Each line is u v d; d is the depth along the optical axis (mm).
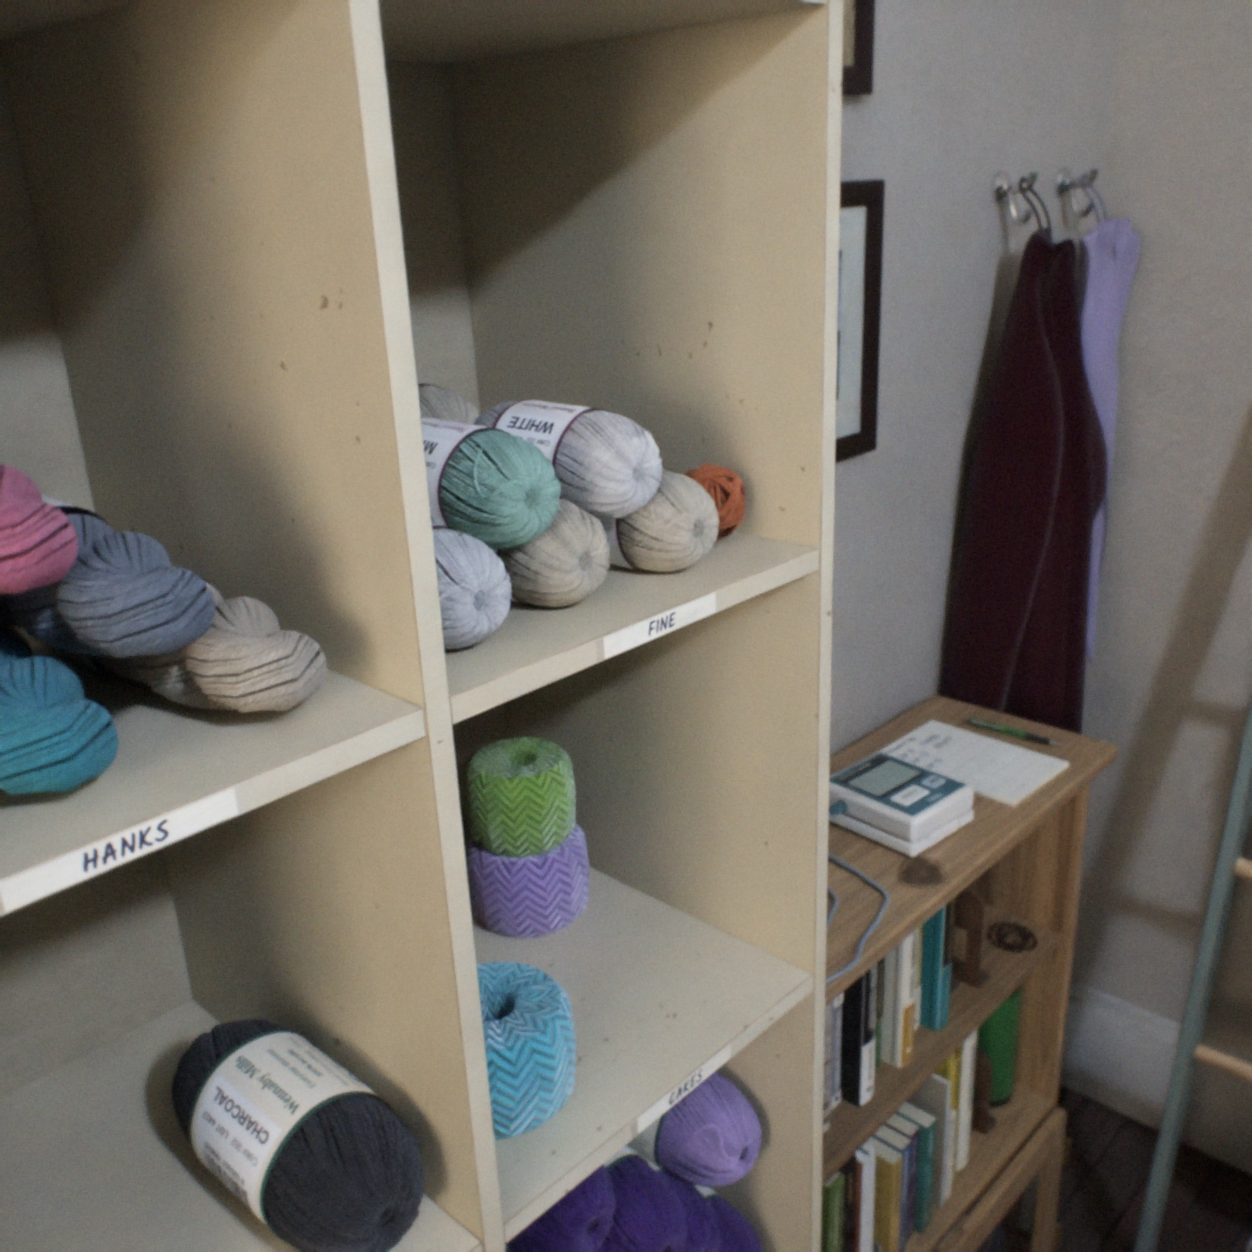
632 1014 902
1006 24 1567
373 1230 667
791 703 876
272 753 550
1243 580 1904
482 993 820
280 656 554
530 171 905
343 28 490
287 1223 670
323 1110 697
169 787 522
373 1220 665
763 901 955
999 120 1605
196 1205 747
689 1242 956
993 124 1596
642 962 961
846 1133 1349
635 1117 803
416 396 549
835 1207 1364
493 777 960
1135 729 2099
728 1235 1030
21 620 534
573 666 665
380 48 499
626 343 887
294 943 778
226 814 523
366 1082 762
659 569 767
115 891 875
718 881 985
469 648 666
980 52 1535
